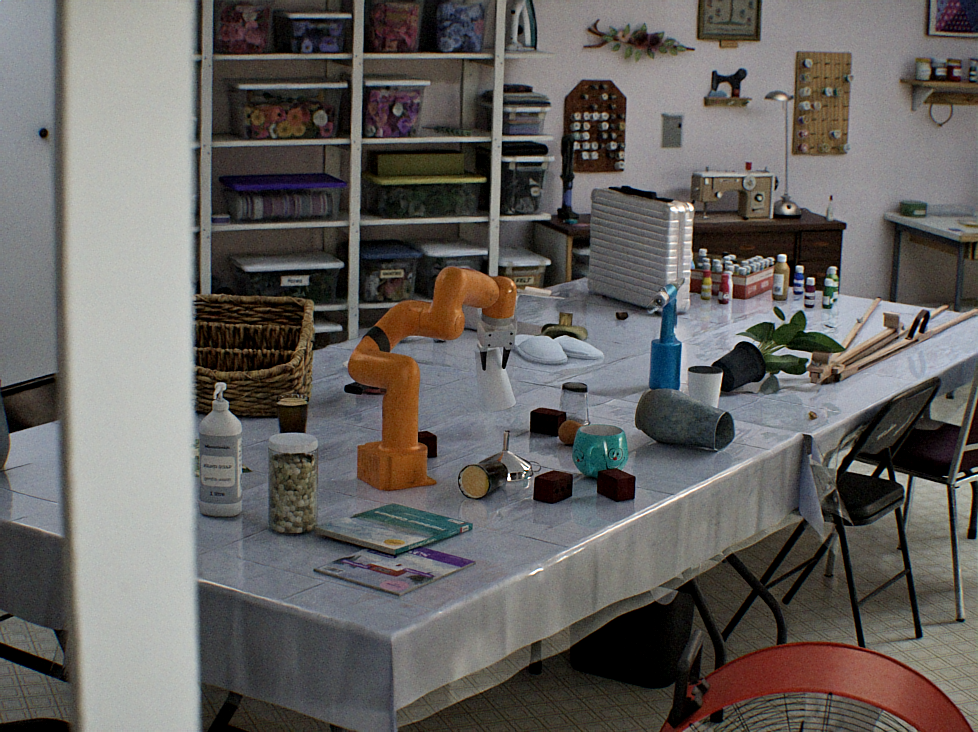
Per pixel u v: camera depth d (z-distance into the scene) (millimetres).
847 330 5954
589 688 4983
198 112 7348
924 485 6901
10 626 5255
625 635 4986
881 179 8538
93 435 1297
